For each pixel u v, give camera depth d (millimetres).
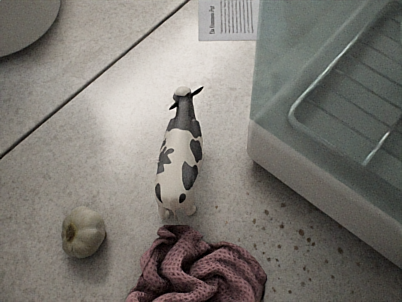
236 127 515
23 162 504
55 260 449
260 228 457
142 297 404
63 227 442
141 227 462
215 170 490
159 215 444
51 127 524
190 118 443
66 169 497
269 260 441
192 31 586
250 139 445
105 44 581
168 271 409
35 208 477
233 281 414
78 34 591
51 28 598
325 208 435
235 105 529
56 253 453
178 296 399
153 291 418
